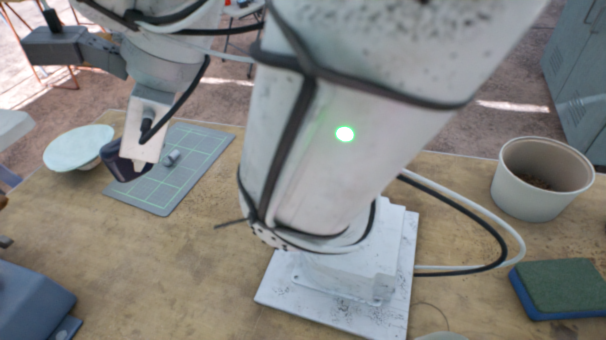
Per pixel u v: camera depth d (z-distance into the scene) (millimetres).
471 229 497
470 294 430
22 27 4008
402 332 396
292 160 126
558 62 1806
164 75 294
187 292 475
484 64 92
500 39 86
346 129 116
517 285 418
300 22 100
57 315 445
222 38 3094
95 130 727
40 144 2167
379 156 125
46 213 619
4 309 393
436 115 107
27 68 3090
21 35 3797
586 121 1431
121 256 532
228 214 569
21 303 400
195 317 448
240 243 524
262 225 187
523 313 406
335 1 88
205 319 444
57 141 706
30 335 414
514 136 1737
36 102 2590
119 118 829
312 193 155
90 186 660
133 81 2666
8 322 388
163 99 302
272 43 115
